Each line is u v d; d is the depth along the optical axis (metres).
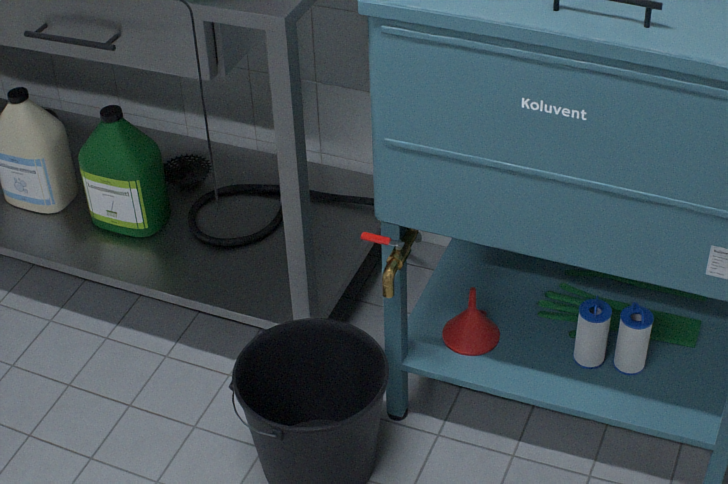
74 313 2.593
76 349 2.499
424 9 1.669
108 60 2.001
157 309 2.594
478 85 1.719
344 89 2.561
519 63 1.665
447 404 2.335
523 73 1.673
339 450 2.023
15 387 2.410
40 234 2.529
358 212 2.546
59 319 2.578
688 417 2.053
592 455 2.209
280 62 1.862
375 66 1.773
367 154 2.652
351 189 2.614
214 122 2.781
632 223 1.760
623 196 1.736
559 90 1.666
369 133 2.611
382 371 2.095
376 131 1.854
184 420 2.325
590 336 2.110
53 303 2.622
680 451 2.202
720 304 2.288
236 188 2.613
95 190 2.458
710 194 1.668
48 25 2.006
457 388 2.369
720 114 1.578
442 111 1.776
